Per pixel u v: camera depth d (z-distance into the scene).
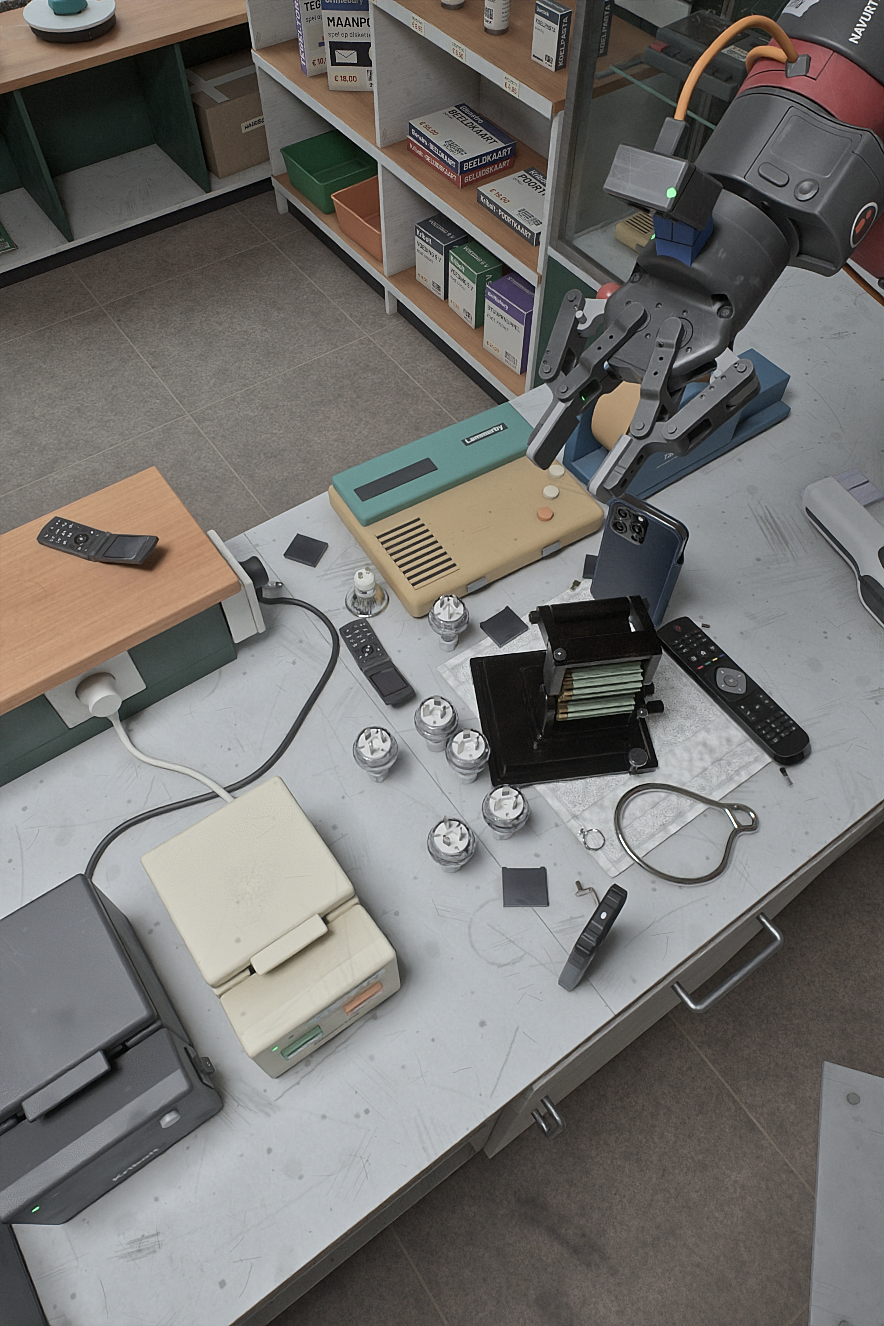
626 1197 1.474
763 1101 1.551
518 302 2.255
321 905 0.682
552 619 0.786
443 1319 1.386
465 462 1.035
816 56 0.469
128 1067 0.641
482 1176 1.490
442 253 2.447
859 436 1.137
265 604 0.993
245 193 3.067
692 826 0.850
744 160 0.479
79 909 0.680
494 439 1.055
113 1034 0.632
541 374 0.546
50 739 0.865
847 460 1.114
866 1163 1.489
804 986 1.656
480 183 2.226
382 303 2.769
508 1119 0.986
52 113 2.868
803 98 0.471
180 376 2.584
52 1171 0.596
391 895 0.813
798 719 0.913
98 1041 0.629
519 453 1.053
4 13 2.613
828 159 0.466
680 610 0.988
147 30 2.553
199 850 0.706
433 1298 1.400
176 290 2.806
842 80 0.467
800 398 1.176
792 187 0.473
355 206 2.738
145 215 2.877
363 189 2.720
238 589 0.834
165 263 2.883
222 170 2.976
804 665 0.949
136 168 3.031
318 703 0.924
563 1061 0.768
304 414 2.497
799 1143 1.516
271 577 1.014
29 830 0.848
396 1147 0.703
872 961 1.681
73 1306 0.648
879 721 0.912
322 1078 0.730
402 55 2.175
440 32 1.873
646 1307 1.393
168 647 0.872
